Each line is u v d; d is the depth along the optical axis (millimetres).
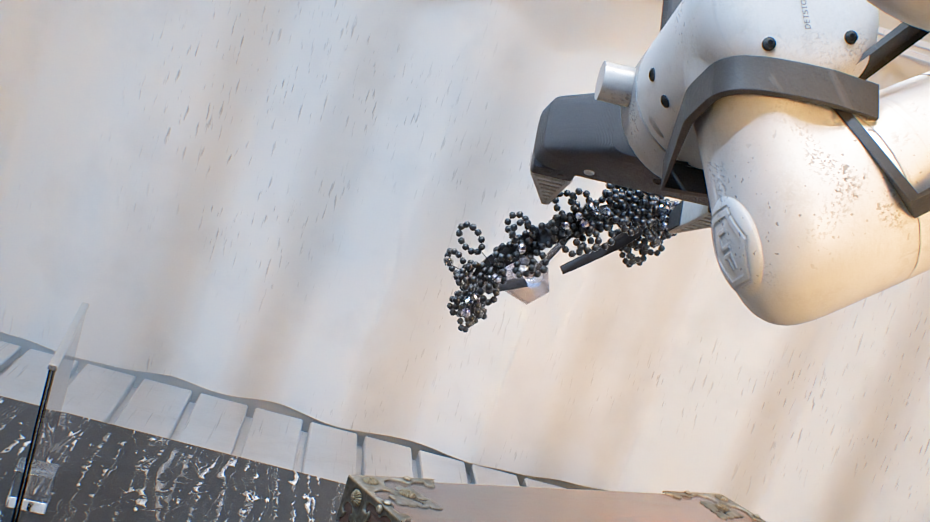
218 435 1181
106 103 1254
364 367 1305
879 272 477
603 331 1329
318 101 1263
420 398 1335
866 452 1385
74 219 1270
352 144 1279
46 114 1260
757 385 1349
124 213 1259
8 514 891
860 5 486
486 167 1291
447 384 1331
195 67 1239
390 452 1283
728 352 1353
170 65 1238
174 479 1043
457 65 1262
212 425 1203
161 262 1275
